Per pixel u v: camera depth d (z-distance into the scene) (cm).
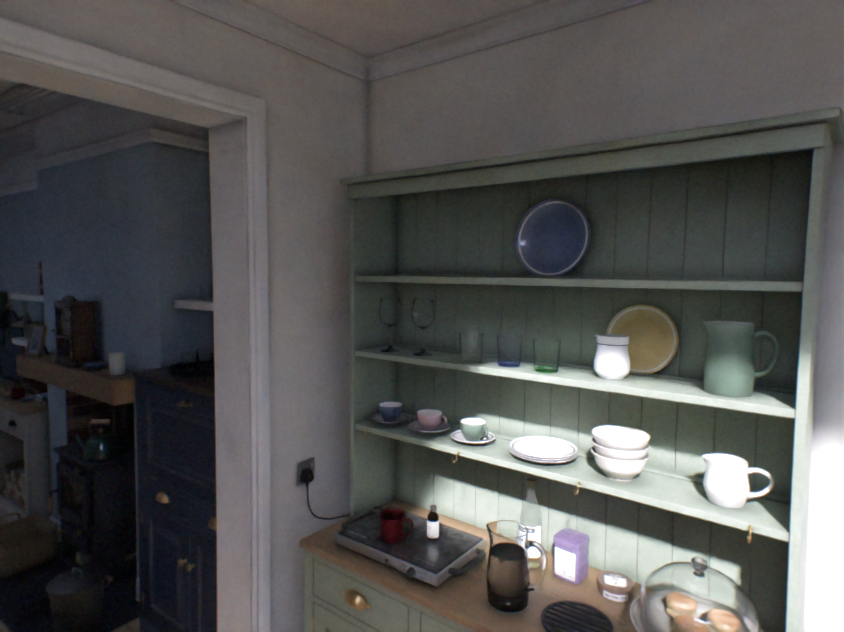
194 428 239.6
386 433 191.4
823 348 137.2
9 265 491.6
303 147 199.5
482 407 194.3
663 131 156.5
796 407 118.1
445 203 199.1
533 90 179.7
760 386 142.3
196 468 240.3
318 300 208.9
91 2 144.2
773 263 139.3
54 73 142.1
